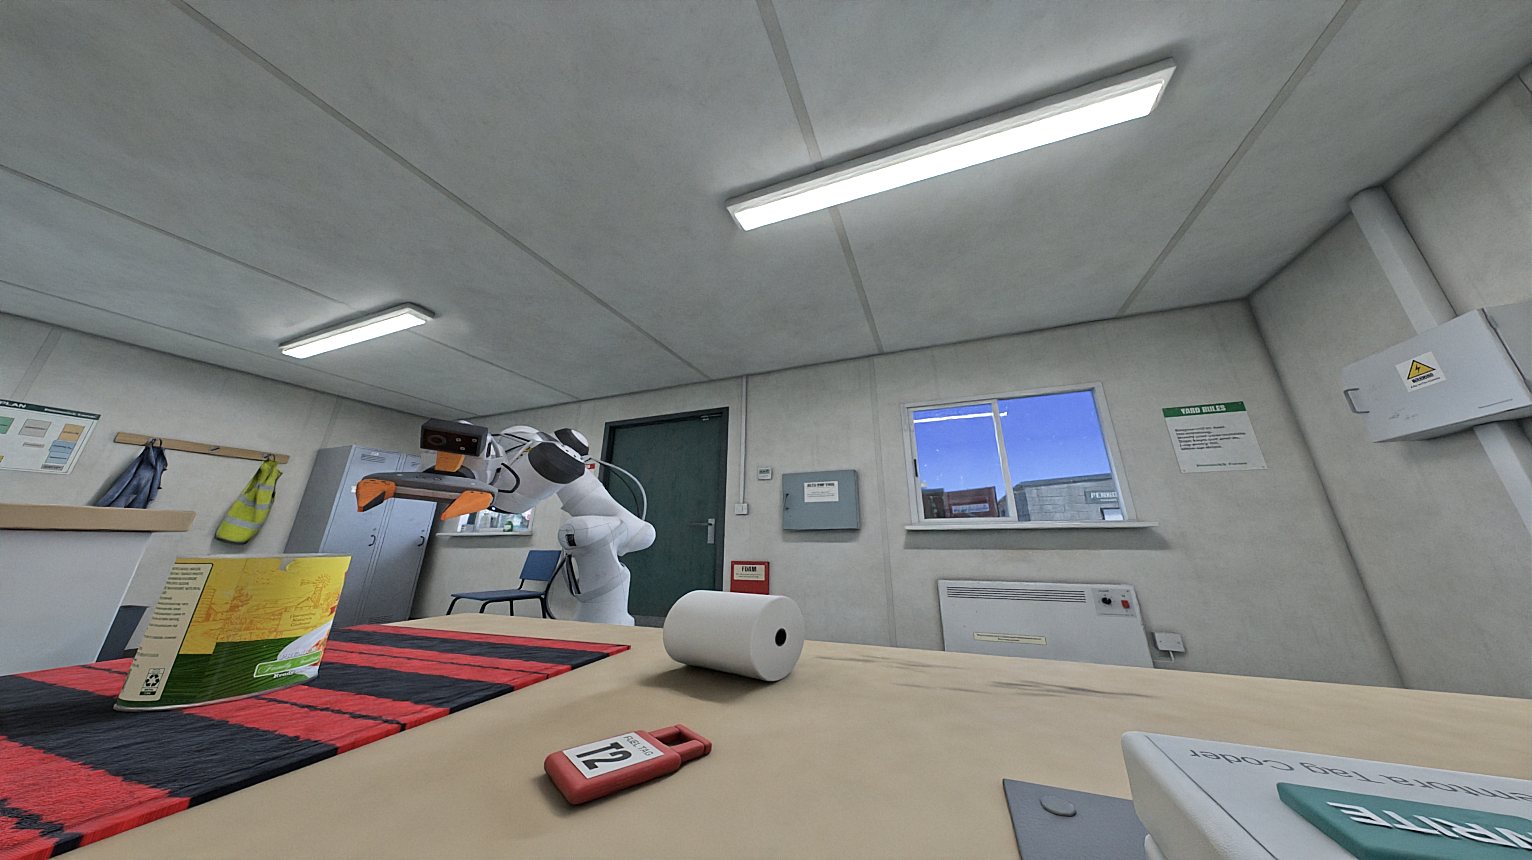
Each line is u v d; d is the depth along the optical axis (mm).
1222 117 1214
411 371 2982
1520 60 1071
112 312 2229
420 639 394
